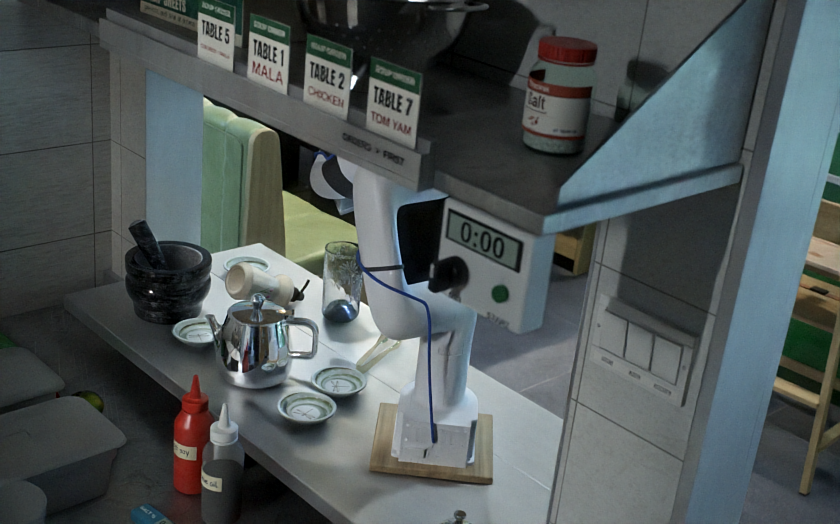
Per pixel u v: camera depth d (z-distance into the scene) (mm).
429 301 1655
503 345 4264
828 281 3976
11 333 2220
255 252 2473
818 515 3427
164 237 2304
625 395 1430
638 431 1427
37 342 2196
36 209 2250
